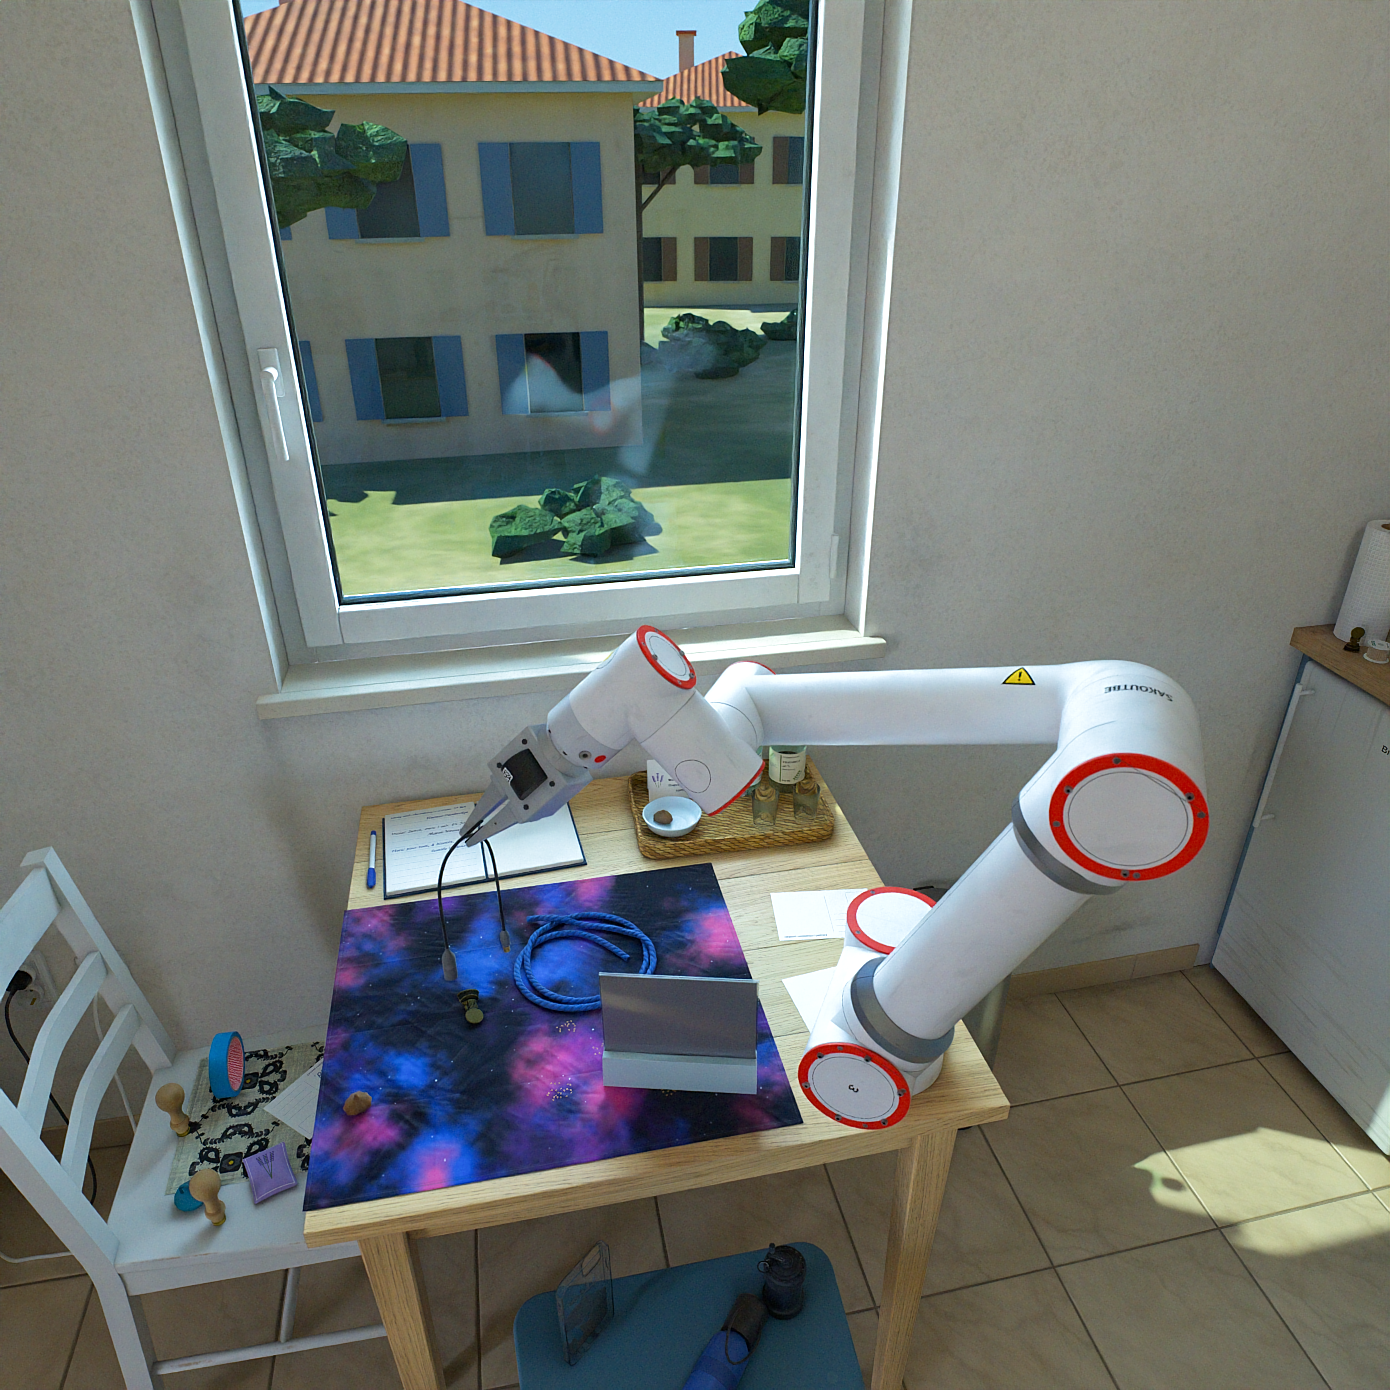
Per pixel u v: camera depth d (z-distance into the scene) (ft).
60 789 5.349
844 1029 3.343
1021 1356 5.382
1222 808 7.209
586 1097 3.934
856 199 5.099
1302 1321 5.513
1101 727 2.654
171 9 4.178
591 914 4.838
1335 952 6.535
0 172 4.053
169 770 5.427
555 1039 4.193
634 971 4.539
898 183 4.798
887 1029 3.229
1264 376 5.668
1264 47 4.832
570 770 3.390
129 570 4.898
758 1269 4.008
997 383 5.365
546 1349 4.002
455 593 5.658
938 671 3.303
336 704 5.347
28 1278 5.757
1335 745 6.375
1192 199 5.113
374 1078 4.015
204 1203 4.400
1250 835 7.355
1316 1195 6.193
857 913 3.835
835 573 5.951
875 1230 6.038
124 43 3.943
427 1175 3.632
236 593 5.059
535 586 5.741
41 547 4.764
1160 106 4.866
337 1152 3.715
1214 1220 6.068
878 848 6.713
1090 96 4.781
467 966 4.569
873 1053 3.259
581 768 3.403
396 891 4.992
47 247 4.209
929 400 5.332
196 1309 5.614
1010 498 5.701
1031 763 6.642
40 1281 5.751
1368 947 6.263
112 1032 4.860
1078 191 4.979
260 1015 6.318
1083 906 7.384
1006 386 5.383
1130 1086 6.952
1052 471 5.675
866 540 5.717
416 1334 4.035
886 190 4.941
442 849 5.280
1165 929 7.694
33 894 4.484
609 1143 3.750
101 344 4.422
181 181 4.404
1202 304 5.390
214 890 5.830
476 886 5.071
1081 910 7.399
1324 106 5.024
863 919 3.805
